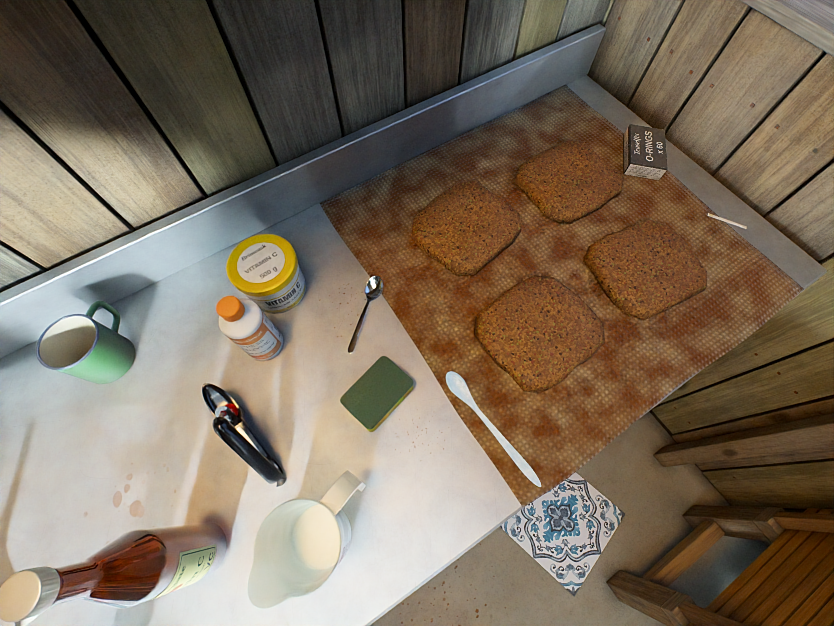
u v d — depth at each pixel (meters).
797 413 0.913
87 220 0.566
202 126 0.554
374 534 0.525
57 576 0.294
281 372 0.617
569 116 0.845
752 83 0.678
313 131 0.659
